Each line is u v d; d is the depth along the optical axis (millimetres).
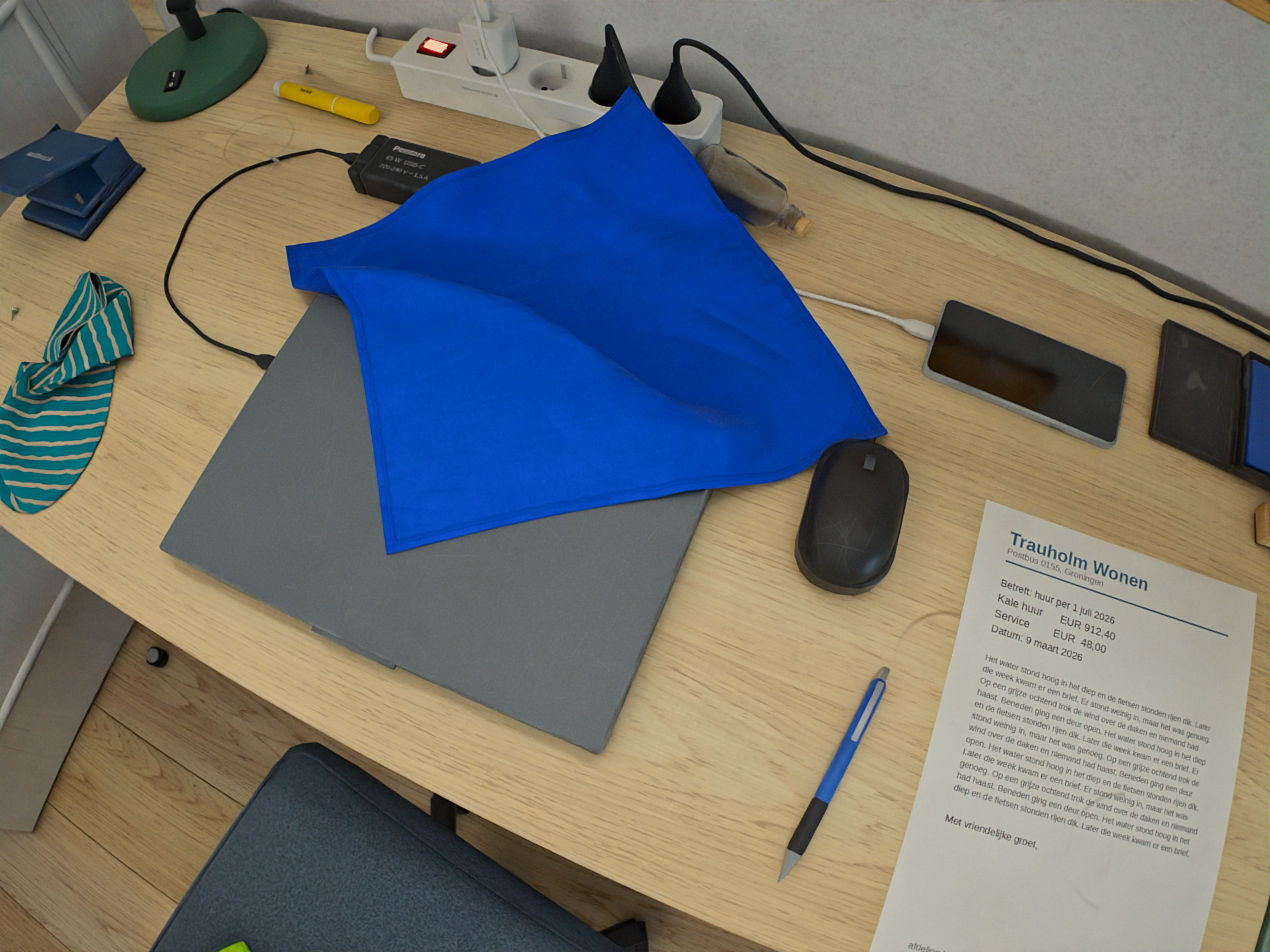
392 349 540
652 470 498
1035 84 531
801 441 531
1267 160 477
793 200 615
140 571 503
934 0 509
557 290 582
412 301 549
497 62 611
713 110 600
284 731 1176
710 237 599
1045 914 412
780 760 453
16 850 1084
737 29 605
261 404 527
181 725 1177
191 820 1119
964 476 521
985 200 652
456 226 594
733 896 424
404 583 476
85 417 549
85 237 623
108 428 548
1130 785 438
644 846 436
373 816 685
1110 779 441
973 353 548
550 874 1095
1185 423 531
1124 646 472
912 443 531
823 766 451
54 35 705
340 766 715
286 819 680
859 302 576
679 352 559
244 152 657
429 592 474
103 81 807
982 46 524
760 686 470
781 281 578
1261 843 418
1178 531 502
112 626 1184
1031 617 481
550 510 492
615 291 581
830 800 437
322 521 493
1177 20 428
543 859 1103
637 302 577
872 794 444
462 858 681
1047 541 501
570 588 474
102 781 1138
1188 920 402
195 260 608
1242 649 466
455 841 695
